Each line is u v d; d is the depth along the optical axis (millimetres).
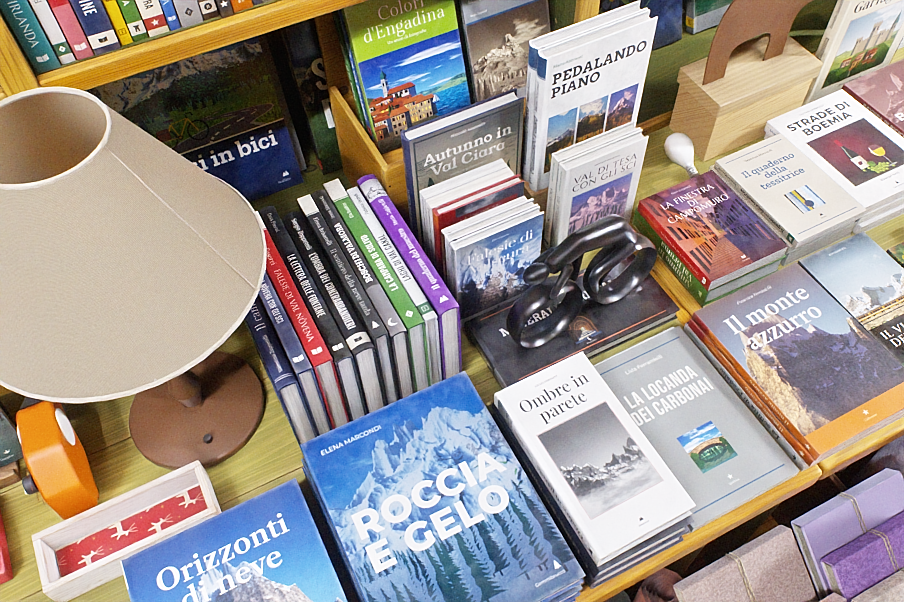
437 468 941
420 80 1094
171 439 1035
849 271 1125
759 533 1610
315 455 955
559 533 893
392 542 892
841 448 999
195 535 908
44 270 689
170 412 1053
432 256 1116
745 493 962
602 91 1073
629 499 900
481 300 1111
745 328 1067
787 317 1075
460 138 1039
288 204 1285
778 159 1229
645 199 1191
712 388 1043
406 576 871
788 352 1044
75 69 838
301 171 1326
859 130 1260
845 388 1012
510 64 1149
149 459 1029
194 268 754
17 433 955
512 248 1054
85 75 843
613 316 1117
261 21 890
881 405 998
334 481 935
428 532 897
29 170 838
